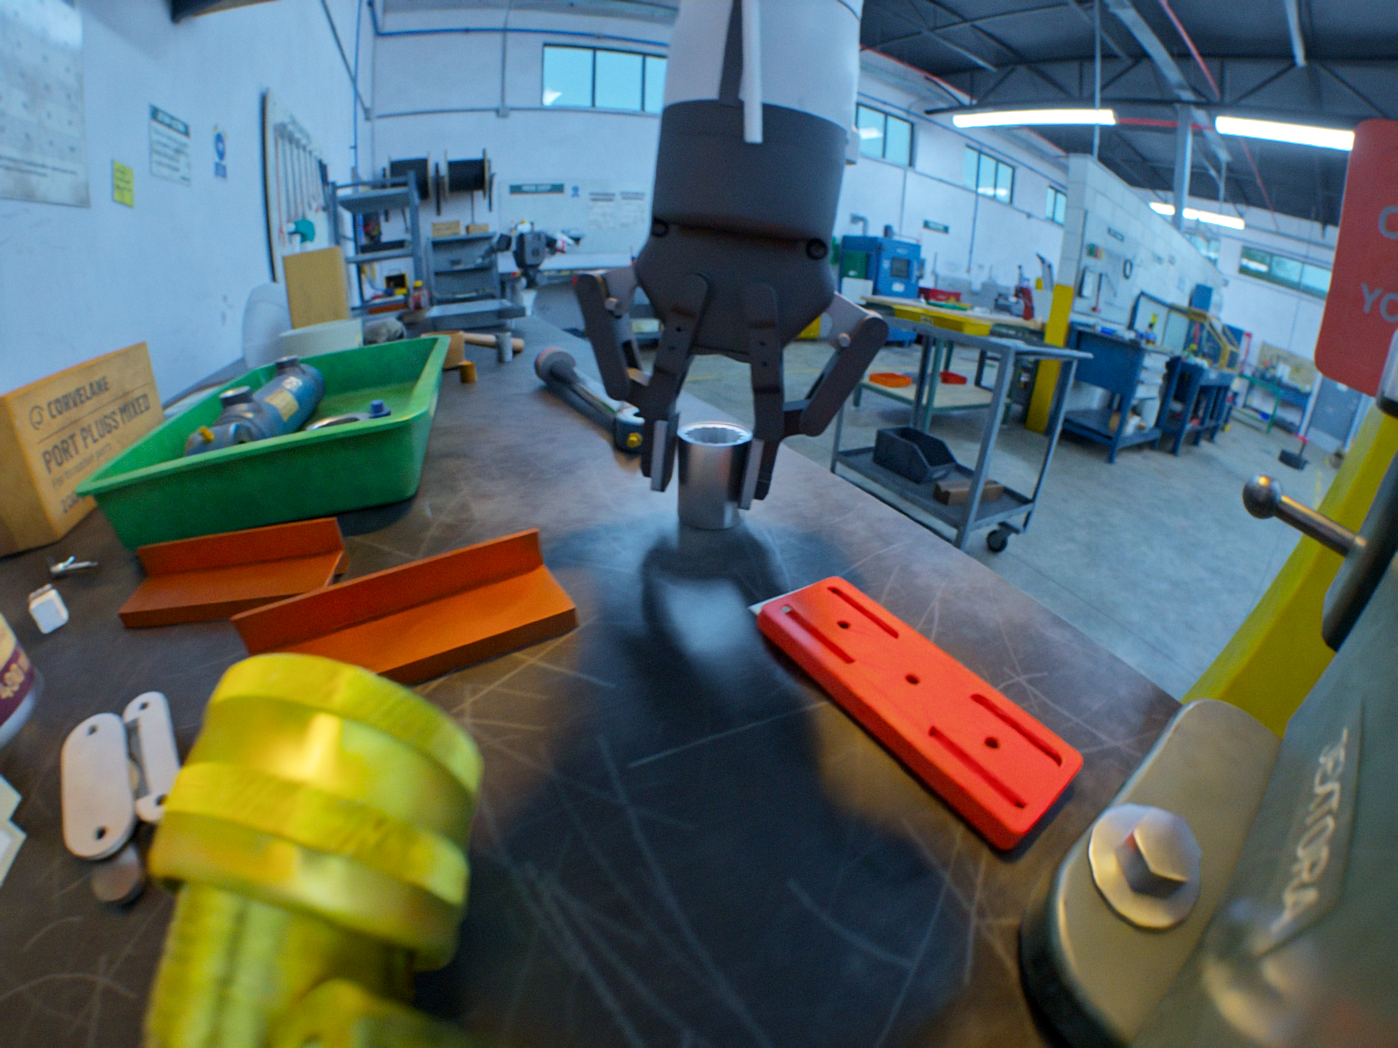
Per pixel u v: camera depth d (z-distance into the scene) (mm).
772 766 139
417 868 68
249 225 1071
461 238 4281
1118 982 60
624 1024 77
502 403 461
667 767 138
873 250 6024
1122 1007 55
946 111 5617
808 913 100
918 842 115
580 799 128
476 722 148
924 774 131
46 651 135
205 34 551
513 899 101
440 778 85
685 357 213
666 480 254
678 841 118
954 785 121
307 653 155
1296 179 3641
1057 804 119
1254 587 1704
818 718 154
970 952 86
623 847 116
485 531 252
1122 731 138
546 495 289
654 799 129
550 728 149
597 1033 75
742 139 144
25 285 280
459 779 90
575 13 3810
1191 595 1675
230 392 288
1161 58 2421
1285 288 5707
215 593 179
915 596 211
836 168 159
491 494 289
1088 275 2935
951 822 119
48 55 197
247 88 862
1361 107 1600
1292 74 1870
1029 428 3654
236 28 681
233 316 1007
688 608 203
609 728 150
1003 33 3780
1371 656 58
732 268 192
